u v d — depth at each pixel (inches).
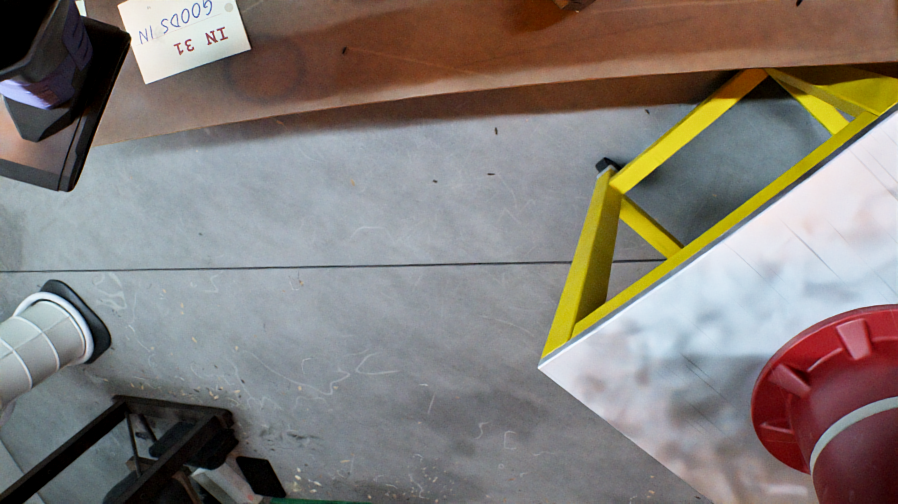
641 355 19.90
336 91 15.16
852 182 15.37
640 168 38.72
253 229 60.78
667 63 12.54
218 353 71.07
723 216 46.29
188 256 65.31
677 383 19.97
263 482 79.68
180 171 60.32
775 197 16.64
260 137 55.63
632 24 12.38
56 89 7.84
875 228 15.70
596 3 12.40
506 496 67.82
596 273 27.32
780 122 41.72
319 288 61.63
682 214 47.27
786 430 18.48
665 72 12.64
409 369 63.00
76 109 9.84
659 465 59.33
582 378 21.02
